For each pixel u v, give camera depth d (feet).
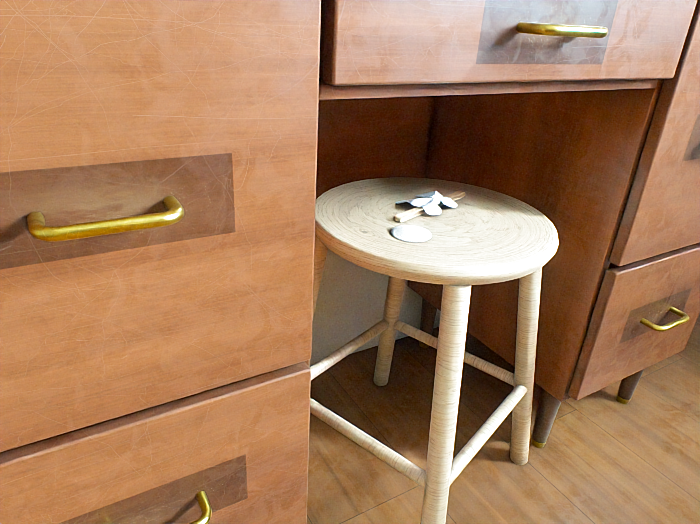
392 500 2.666
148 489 1.476
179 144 1.127
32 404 1.199
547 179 2.540
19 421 1.200
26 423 1.210
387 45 1.284
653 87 2.012
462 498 2.702
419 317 3.984
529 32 1.439
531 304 2.448
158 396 1.365
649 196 2.208
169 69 1.056
